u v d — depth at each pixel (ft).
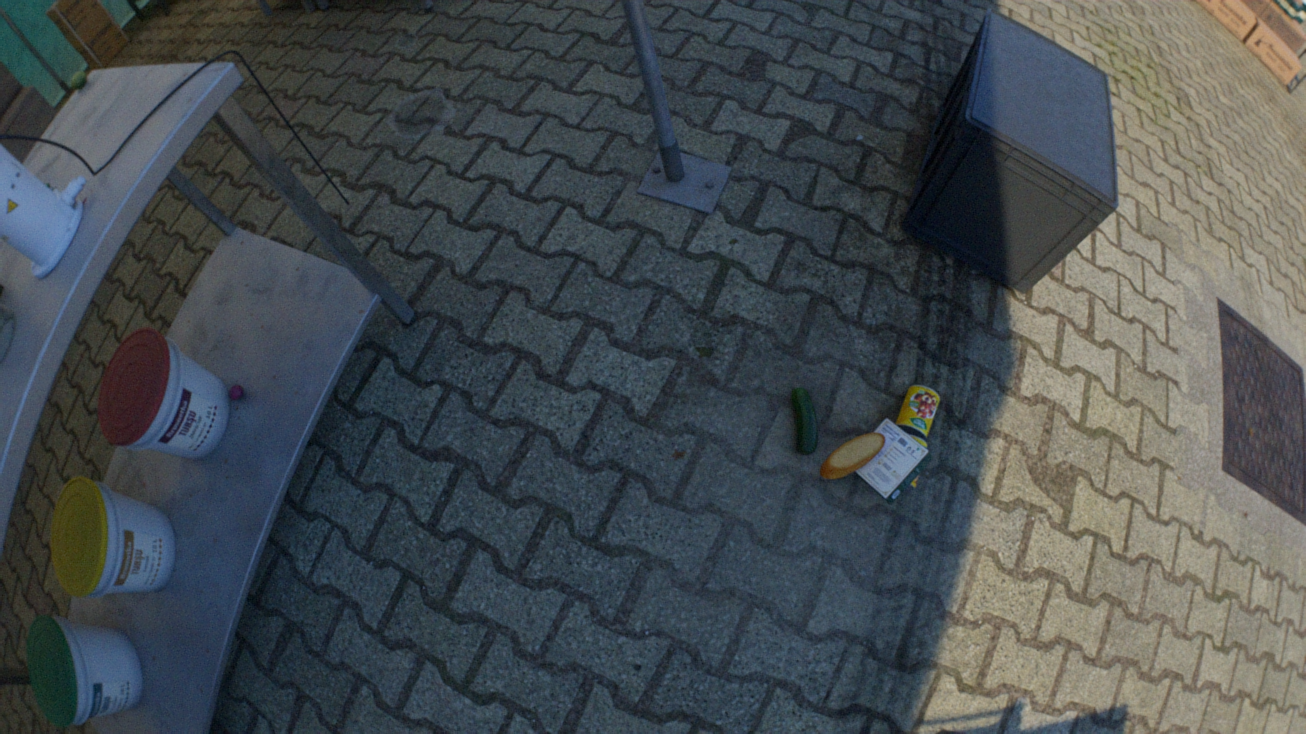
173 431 2.620
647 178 4.491
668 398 3.847
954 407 3.806
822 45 5.255
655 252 4.258
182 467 3.024
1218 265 4.370
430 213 4.447
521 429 3.763
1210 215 4.651
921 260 4.258
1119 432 3.701
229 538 2.863
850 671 3.164
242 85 5.453
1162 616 3.114
